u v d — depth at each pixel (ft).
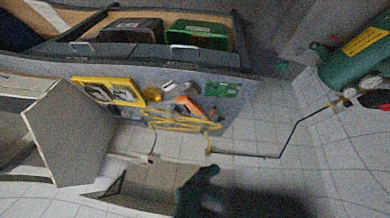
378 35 1.183
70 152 1.534
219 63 1.279
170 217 1.490
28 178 1.511
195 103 1.568
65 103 1.401
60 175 1.401
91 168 1.957
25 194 1.919
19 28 2.457
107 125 2.332
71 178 1.560
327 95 2.615
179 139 2.738
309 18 1.676
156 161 2.388
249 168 2.519
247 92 1.266
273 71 3.784
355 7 1.502
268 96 3.597
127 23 2.039
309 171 2.530
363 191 1.771
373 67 1.270
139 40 2.762
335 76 1.592
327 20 1.650
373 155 1.714
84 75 1.253
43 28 2.542
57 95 1.286
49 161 1.267
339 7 1.507
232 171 2.470
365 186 1.757
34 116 1.099
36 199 1.889
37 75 1.309
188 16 2.213
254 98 3.506
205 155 2.586
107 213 1.898
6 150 1.938
